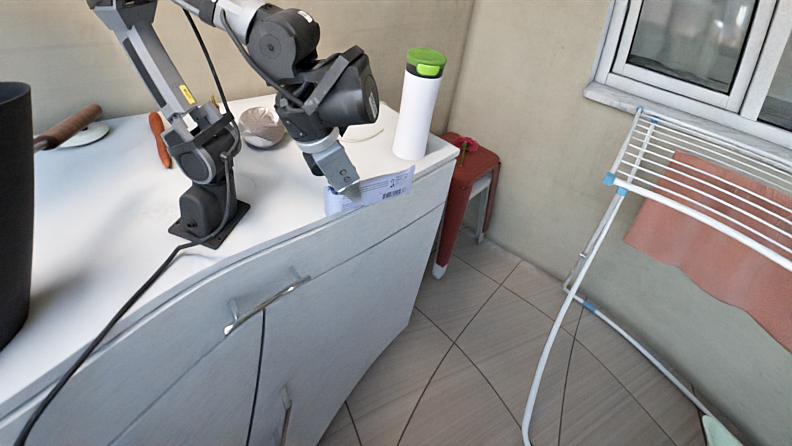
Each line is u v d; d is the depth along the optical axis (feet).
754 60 2.903
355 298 1.988
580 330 3.197
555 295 3.630
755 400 2.699
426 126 2.308
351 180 1.347
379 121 2.771
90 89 1.671
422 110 2.253
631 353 3.063
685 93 3.403
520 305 3.462
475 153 4.374
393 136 2.585
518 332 3.114
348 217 1.726
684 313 2.965
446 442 2.308
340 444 2.222
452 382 2.614
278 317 1.454
